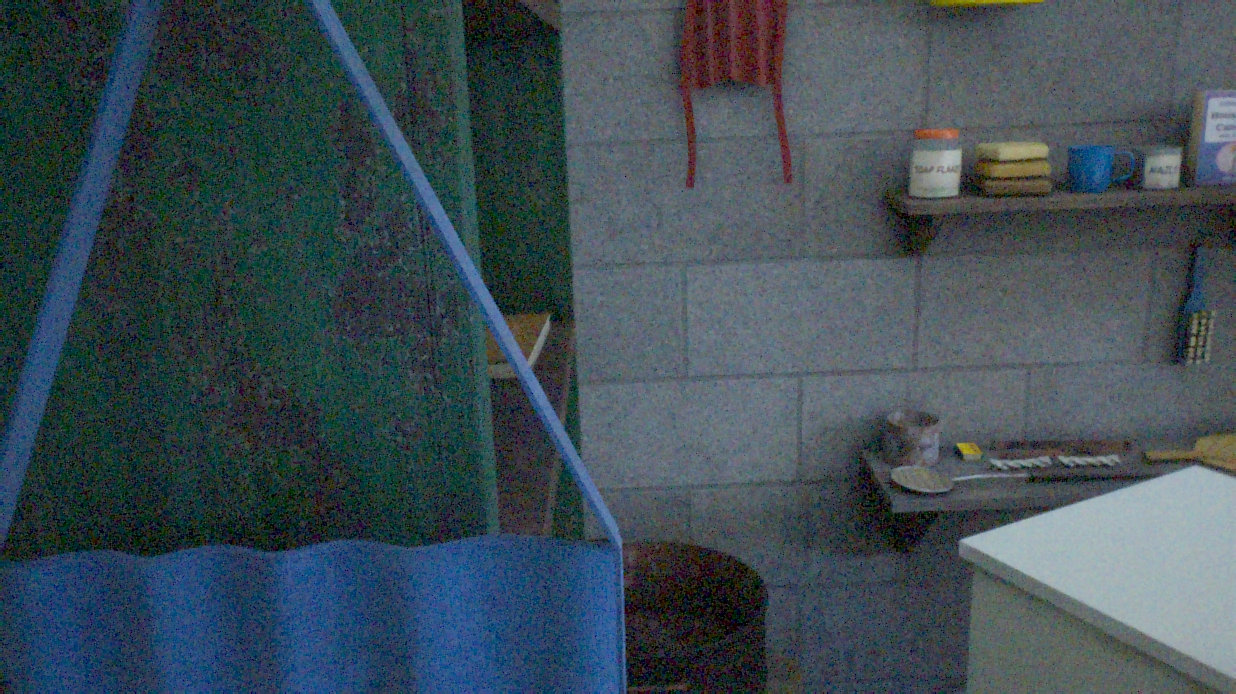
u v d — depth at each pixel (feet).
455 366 0.989
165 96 0.922
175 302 0.970
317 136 0.932
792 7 6.187
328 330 0.979
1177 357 6.744
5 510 0.888
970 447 6.696
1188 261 6.606
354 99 0.924
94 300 0.969
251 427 1.003
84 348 0.981
